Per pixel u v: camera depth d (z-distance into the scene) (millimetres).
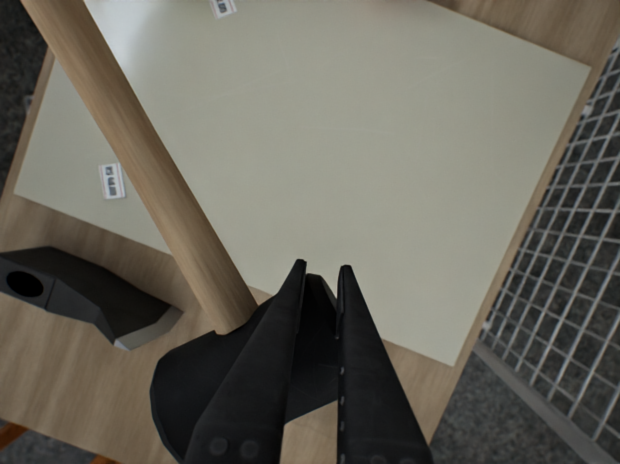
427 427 396
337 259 379
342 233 377
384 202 373
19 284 335
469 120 364
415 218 374
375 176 371
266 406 106
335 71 362
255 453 95
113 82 171
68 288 321
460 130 365
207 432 98
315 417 397
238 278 179
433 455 1297
